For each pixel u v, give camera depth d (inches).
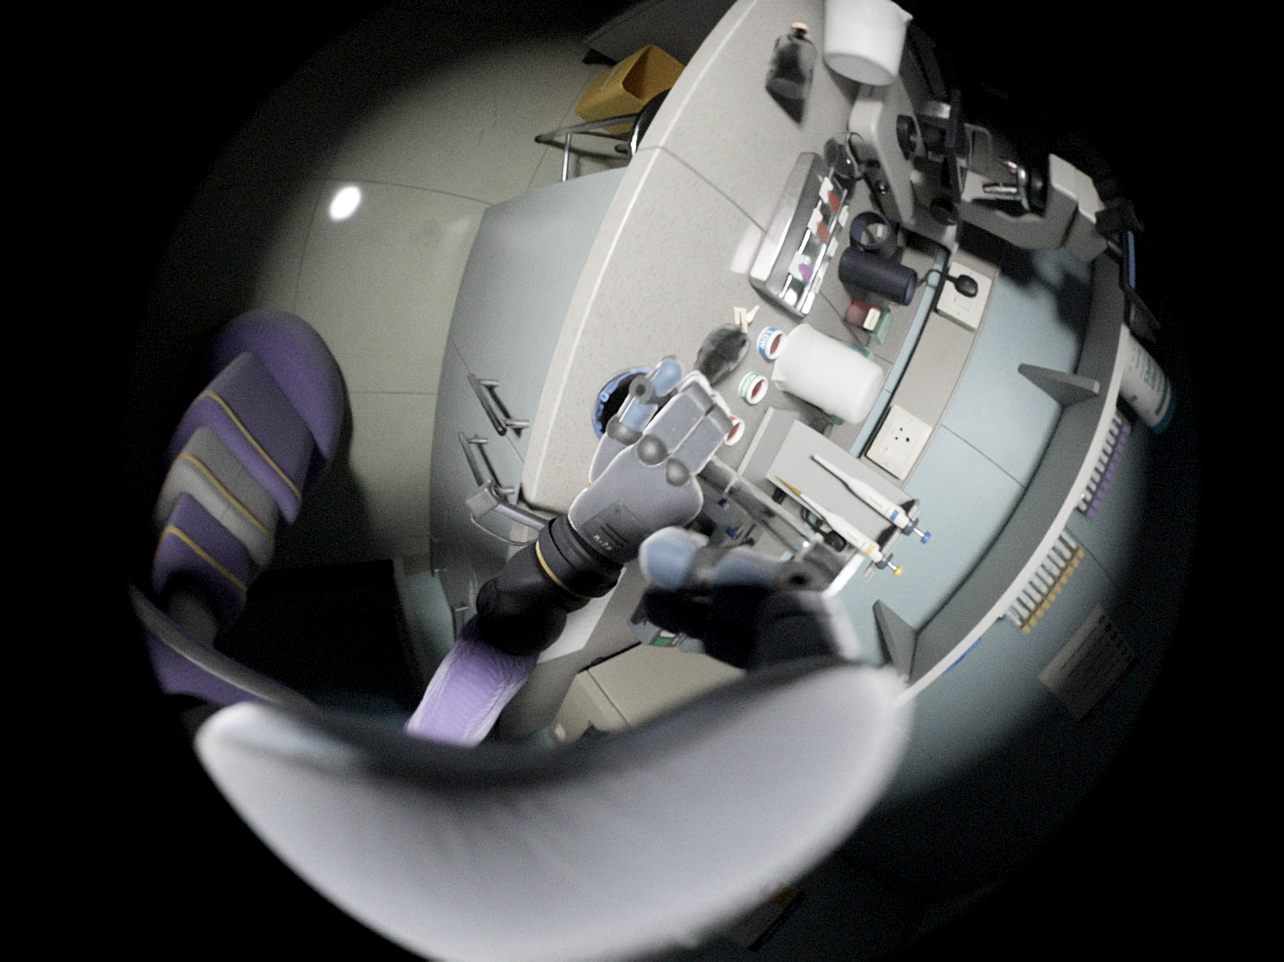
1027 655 13.18
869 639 24.38
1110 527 8.59
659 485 7.56
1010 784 8.84
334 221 16.32
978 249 14.33
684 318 10.94
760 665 2.61
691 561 3.58
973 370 18.03
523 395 15.06
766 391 17.11
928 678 14.03
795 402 20.18
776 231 10.28
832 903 11.92
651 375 7.58
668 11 9.22
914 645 19.44
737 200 9.04
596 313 8.85
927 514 21.48
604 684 21.36
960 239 15.21
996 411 16.96
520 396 15.31
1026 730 10.55
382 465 35.08
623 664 23.54
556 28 13.22
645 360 10.98
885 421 21.08
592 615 18.85
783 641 2.35
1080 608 9.97
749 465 19.48
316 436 22.02
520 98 19.40
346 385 27.04
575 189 12.23
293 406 18.86
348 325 23.95
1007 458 16.49
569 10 11.29
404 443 36.06
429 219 23.66
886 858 15.15
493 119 19.81
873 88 6.45
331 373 22.68
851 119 8.12
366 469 33.58
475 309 22.07
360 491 34.12
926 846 12.22
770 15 3.49
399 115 13.06
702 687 23.83
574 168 29.38
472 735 7.91
